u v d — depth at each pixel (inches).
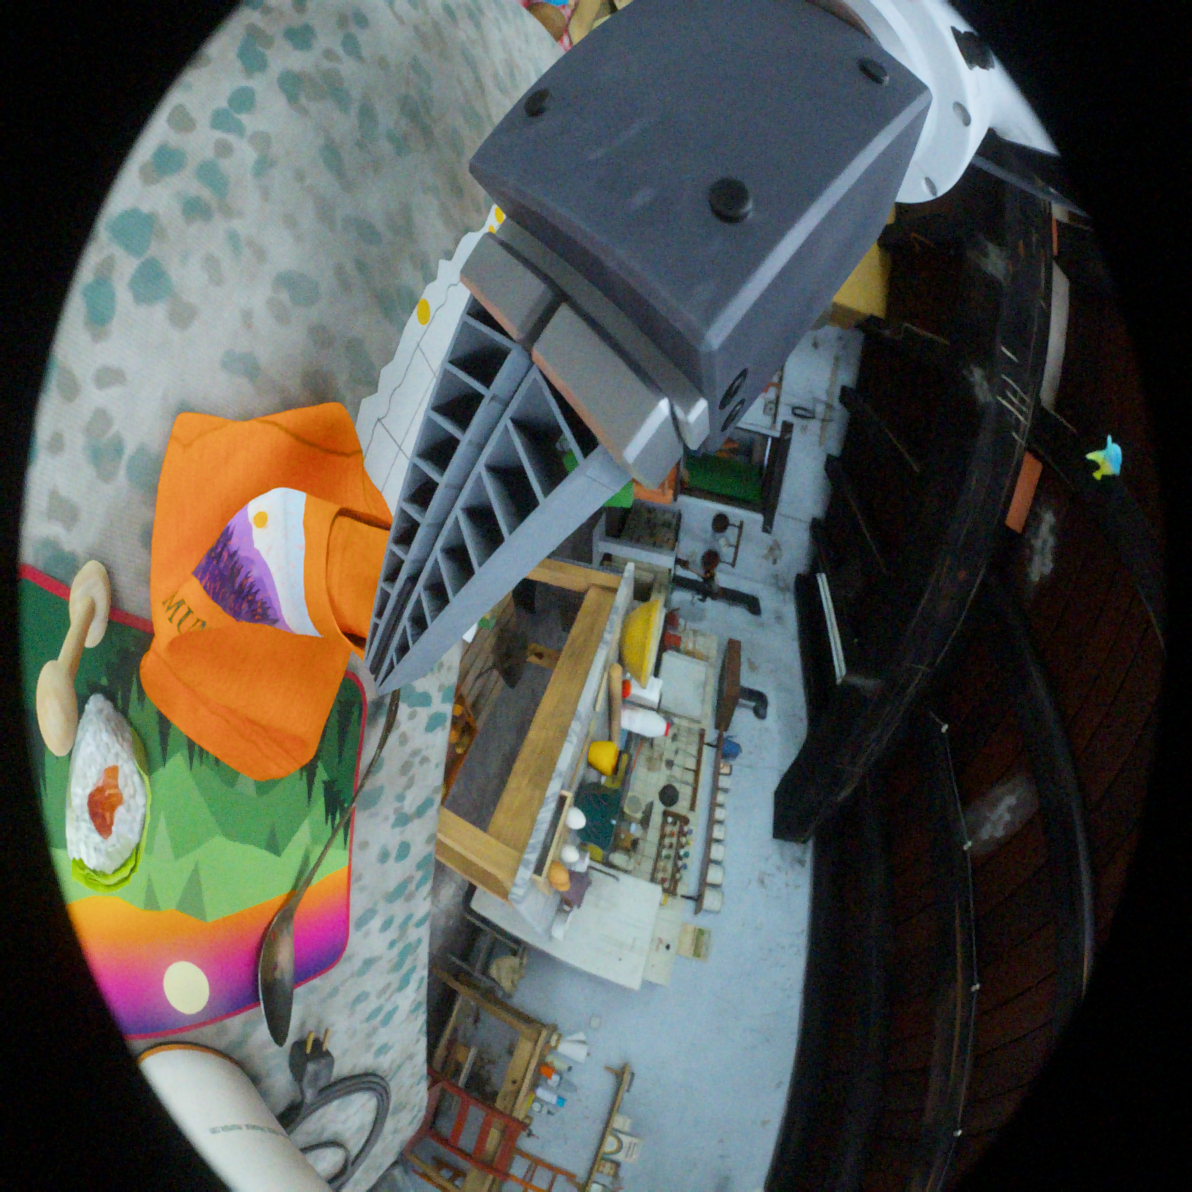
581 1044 63.75
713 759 122.54
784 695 137.96
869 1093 24.80
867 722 63.72
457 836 30.64
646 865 100.16
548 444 3.16
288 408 4.63
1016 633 27.68
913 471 65.36
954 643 48.16
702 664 147.71
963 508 35.25
